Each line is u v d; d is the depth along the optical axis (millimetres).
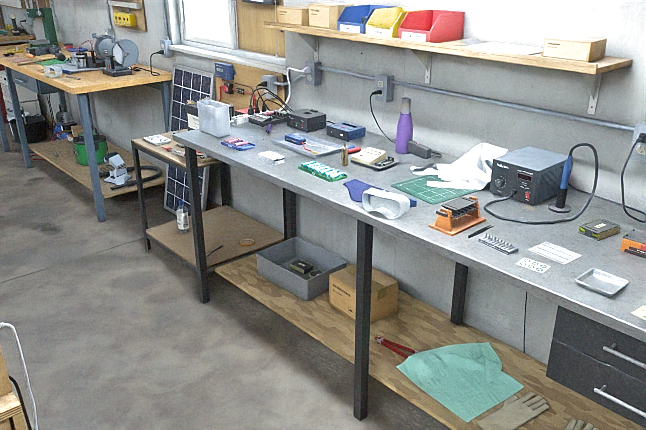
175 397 2485
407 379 2304
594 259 1650
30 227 4026
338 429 2314
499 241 1733
